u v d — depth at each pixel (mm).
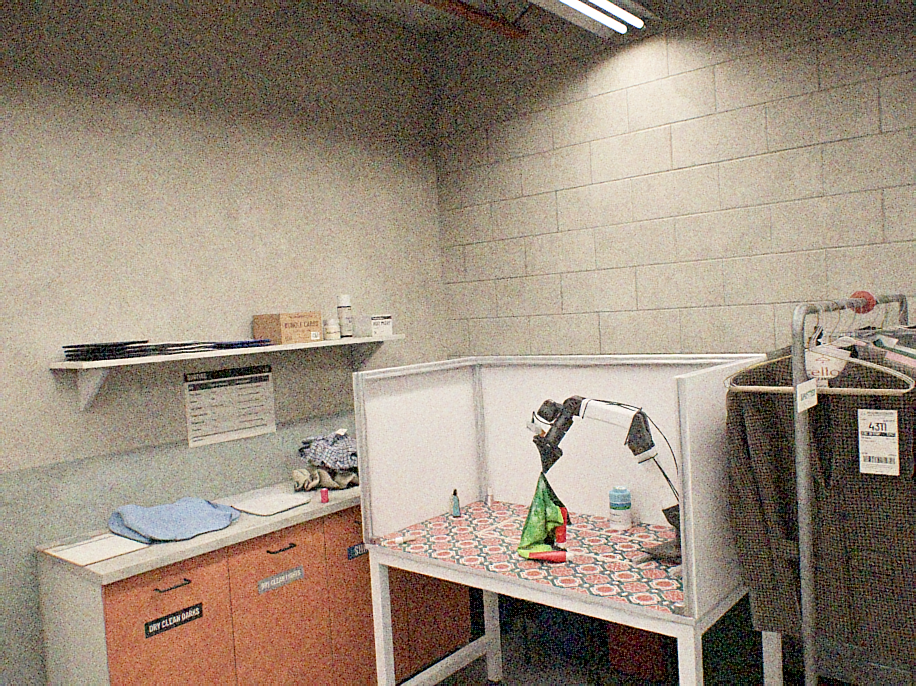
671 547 2417
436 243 4150
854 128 2808
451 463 3166
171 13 2960
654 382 2756
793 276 2987
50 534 2583
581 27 3513
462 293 4099
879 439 1726
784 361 1865
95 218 2718
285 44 3382
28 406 2536
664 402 2737
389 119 3884
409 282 3979
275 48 3340
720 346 3198
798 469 1676
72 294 2652
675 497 2395
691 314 3270
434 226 4140
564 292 3679
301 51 3451
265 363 3272
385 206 3851
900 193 2728
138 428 2829
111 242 2762
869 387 1740
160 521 2664
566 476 3037
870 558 1766
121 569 2245
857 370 1755
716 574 2053
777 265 3023
